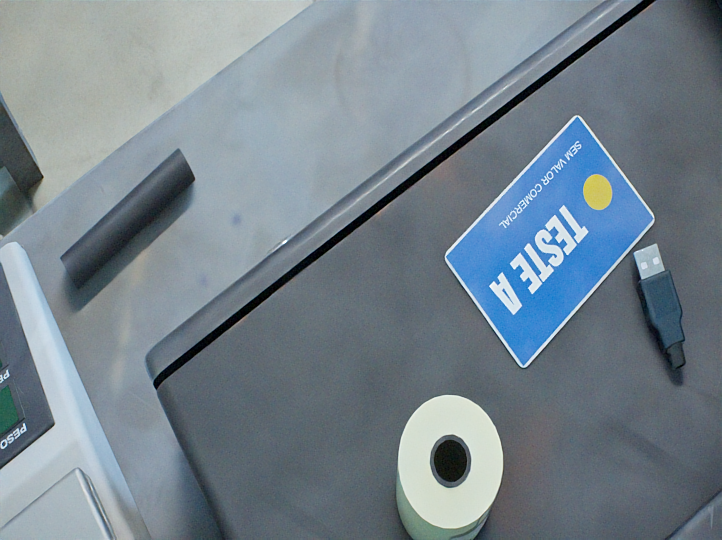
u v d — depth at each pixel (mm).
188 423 476
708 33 524
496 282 493
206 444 474
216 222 600
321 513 470
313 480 473
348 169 609
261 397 479
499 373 486
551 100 513
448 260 494
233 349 483
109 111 1470
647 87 517
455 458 443
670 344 483
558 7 635
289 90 618
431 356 486
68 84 1476
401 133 615
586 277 495
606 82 516
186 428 475
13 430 499
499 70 625
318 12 628
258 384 480
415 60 624
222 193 604
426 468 418
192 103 614
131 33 1495
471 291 492
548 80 527
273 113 614
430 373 484
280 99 616
